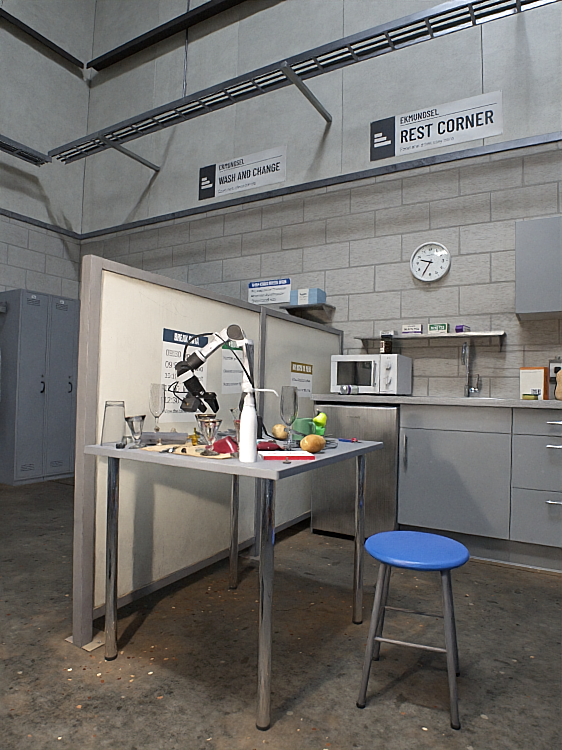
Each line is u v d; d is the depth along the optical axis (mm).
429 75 3385
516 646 1701
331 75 3787
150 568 1938
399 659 1617
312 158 3849
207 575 2334
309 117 3876
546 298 2702
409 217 3431
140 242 4815
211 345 1816
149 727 1249
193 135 4509
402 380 3117
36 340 4380
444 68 3331
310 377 3198
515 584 2278
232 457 1388
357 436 2916
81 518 1642
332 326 3709
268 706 1259
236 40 4294
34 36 4630
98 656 1583
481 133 3190
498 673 1531
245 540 2528
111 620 1566
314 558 2613
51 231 4980
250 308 2550
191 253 4463
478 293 3176
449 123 3301
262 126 4109
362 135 3635
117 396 1790
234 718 1299
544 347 2965
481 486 2586
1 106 4468
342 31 3750
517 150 3076
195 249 4440
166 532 2020
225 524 2385
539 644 1713
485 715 1321
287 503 2937
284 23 4034
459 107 3269
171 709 1327
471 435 2622
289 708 1349
